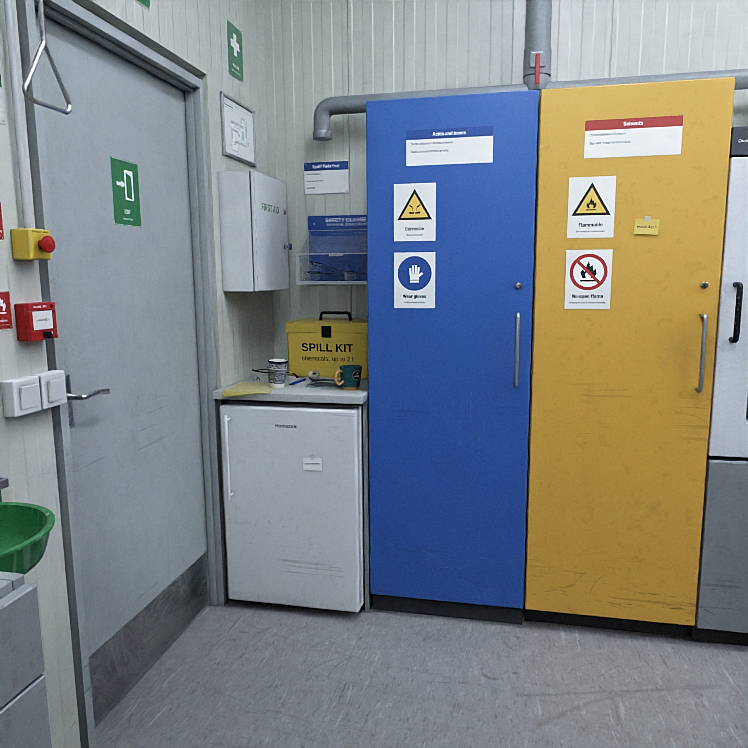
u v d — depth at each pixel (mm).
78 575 1747
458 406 2369
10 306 1484
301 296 3058
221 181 2493
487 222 2248
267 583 2570
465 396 2358
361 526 2517
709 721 1949
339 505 2452
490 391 2336
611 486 2296
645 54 2596
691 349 2170
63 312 1747
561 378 2276
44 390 1553
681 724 1937
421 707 2022
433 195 2272
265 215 2583
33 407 1519
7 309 1476
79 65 1785
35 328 1512
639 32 2589
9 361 1489
